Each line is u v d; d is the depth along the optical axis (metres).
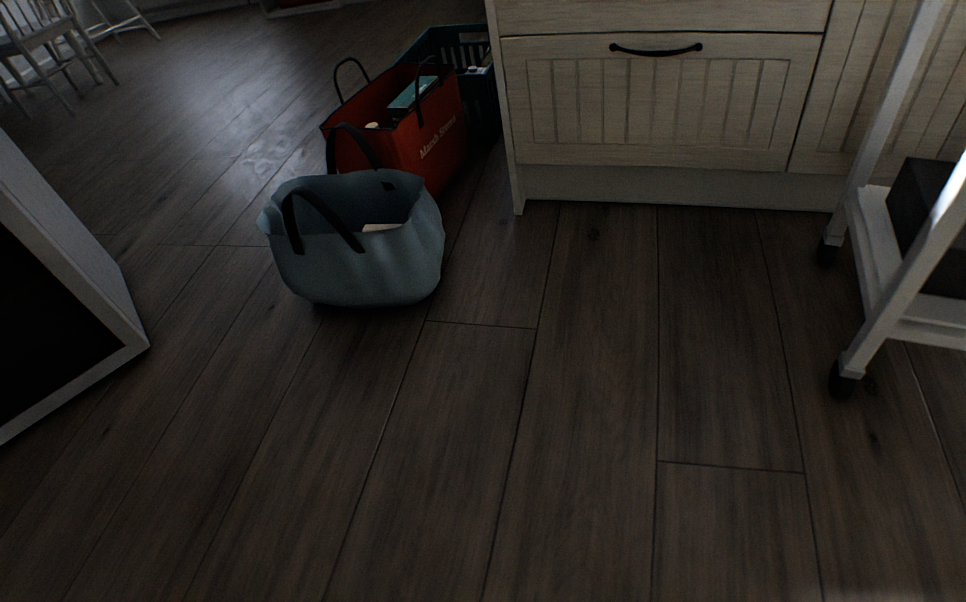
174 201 1.650
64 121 2.525
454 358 1.026
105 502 0.888
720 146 1.043
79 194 1.833
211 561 0.790
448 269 1.208
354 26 2.734
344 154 1.213
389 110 1.236
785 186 1.148
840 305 0.975
